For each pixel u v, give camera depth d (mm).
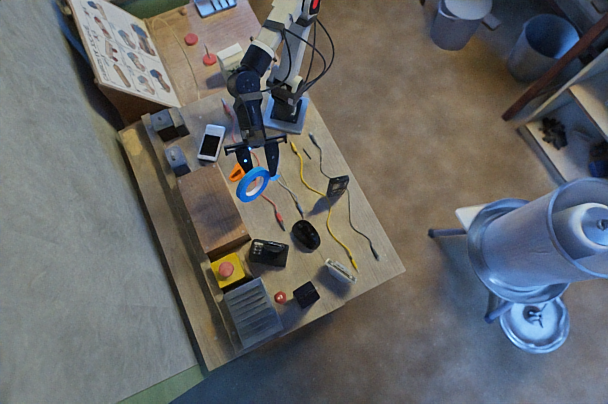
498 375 1795
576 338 1845
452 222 2014
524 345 1817
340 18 2404
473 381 1787
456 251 1968
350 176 1169
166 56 1414
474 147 2143
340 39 2357
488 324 1863
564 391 1776
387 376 1792
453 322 1865
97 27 1184
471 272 1937
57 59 1024
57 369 476
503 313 1863
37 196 612
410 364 1808
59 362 486
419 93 2245
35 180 629
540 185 2078
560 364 1811
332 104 2221
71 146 846
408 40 2357
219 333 1034
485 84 2266
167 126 1128
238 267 1012
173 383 812
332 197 1149
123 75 1160
